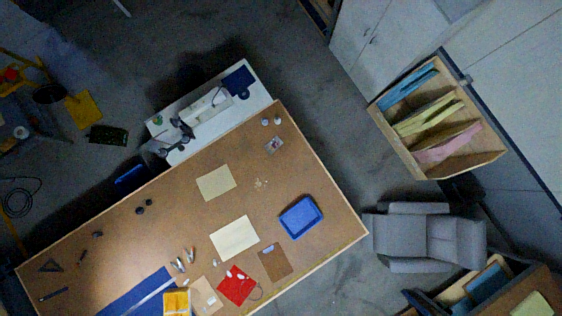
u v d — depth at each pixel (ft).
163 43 12.054
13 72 8.458
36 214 11.243
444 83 8.907
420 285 10.896
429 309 10.793
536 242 9.476
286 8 12.222
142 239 8.604
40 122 11.004
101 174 11.421
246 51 12.002
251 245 8.551
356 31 9.049
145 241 8.597
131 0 12.286
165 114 9.048
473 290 9.876
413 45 7.029
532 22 5.695
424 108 8.930
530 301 7.866
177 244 8.585
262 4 12.246
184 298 8.194
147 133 11.609
